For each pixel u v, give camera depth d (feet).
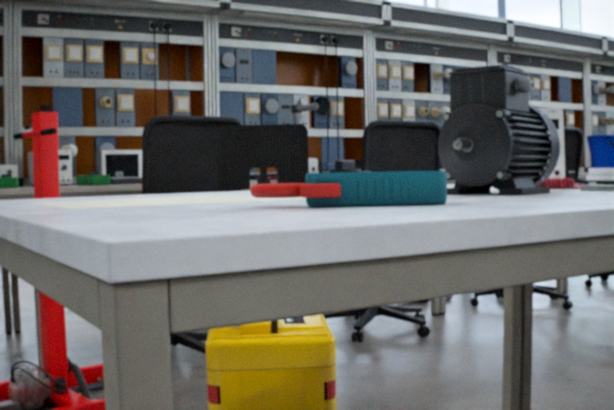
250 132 8.974
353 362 10.246
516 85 3.503
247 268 1.585
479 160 3.419
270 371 7.431
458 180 3.542
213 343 7.396
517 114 3.521
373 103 14.970
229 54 13.195
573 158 13.602
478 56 16.434
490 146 3.391
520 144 3.479
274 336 7.537
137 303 1.474
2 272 12.145
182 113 12.891
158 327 1.499
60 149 11.782
